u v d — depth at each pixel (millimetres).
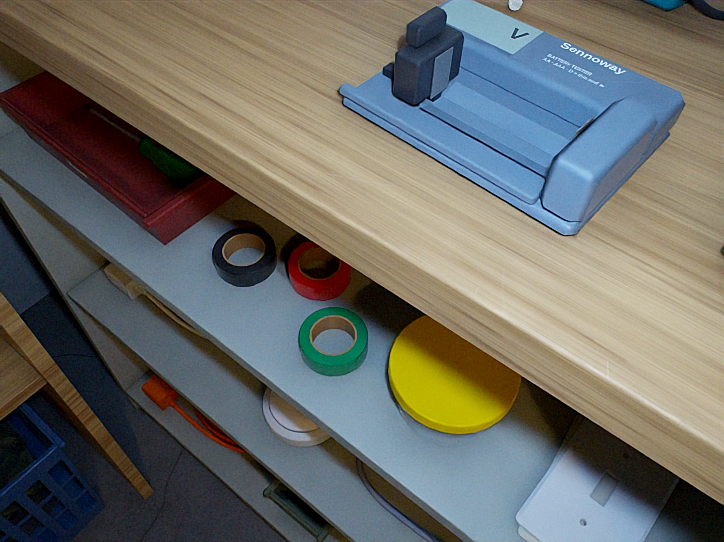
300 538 909
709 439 186
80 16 327
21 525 906
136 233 565
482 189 249
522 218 240
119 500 1016
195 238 561
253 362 483
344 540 907
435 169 256
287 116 277
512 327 212
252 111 279
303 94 287
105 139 638
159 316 808
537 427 451
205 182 534
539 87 259
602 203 238
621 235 234
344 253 255
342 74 296
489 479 428
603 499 416
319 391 468
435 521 651
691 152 263
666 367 200
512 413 458
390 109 261
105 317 806
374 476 680
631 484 417
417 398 405
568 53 266
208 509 1008
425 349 427
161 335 790
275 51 308
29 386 684
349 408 460
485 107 266
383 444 443
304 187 250
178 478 1038
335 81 293
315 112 279
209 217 577
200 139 274
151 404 1038
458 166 249
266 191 265
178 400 1043
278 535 983
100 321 803
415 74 249
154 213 511
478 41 272
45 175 611
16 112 591
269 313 512
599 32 320
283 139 267
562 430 450
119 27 321
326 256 541
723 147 265
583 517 404
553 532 398
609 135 218
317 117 277
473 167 242
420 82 252
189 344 782
